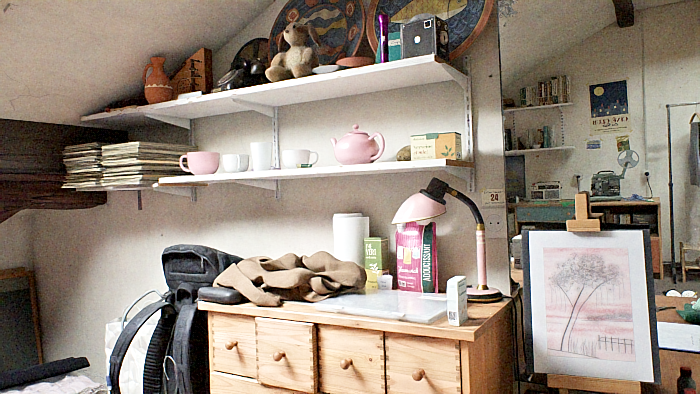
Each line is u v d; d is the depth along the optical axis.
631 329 1.177
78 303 2.475
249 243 1.922
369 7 1.588
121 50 1.751
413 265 1.483
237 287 1.438
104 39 1.668
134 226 2.257
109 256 2.349
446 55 1.337
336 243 1.592
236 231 1.954
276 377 1.319
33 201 2.070
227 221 1.977
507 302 1.325
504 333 1.359
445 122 1.524
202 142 2.037
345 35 1.648
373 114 1.646
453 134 1.349
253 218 1.910
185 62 1.882
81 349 2.468
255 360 1.382
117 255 2.320
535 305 1.251
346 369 1.203
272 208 1.863
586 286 1.220
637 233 1.201
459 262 1.510
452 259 1.521
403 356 1.162
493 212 1.444
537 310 1.248
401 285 1.518
